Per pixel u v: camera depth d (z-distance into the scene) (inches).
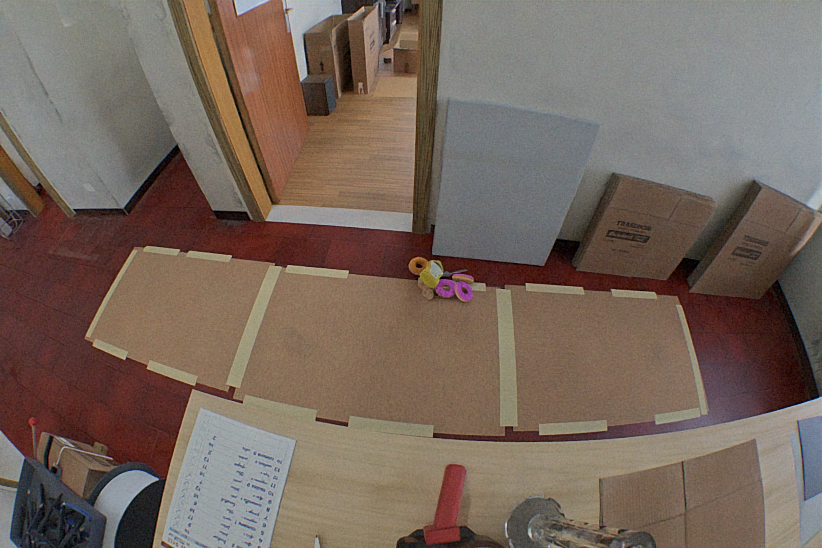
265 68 58.92
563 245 65.53
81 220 76.47
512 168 48.79
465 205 55.54
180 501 15.71
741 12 18.98
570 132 42.36
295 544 15.14
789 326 50.10
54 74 39.42
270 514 16.05
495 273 63.04
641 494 15.52
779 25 16.65
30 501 12.16
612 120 40.45
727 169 39.90
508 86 40.14
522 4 30.03
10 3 19.38
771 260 46.91
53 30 33.82
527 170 48.57
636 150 43.46
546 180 49.27
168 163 89.76
